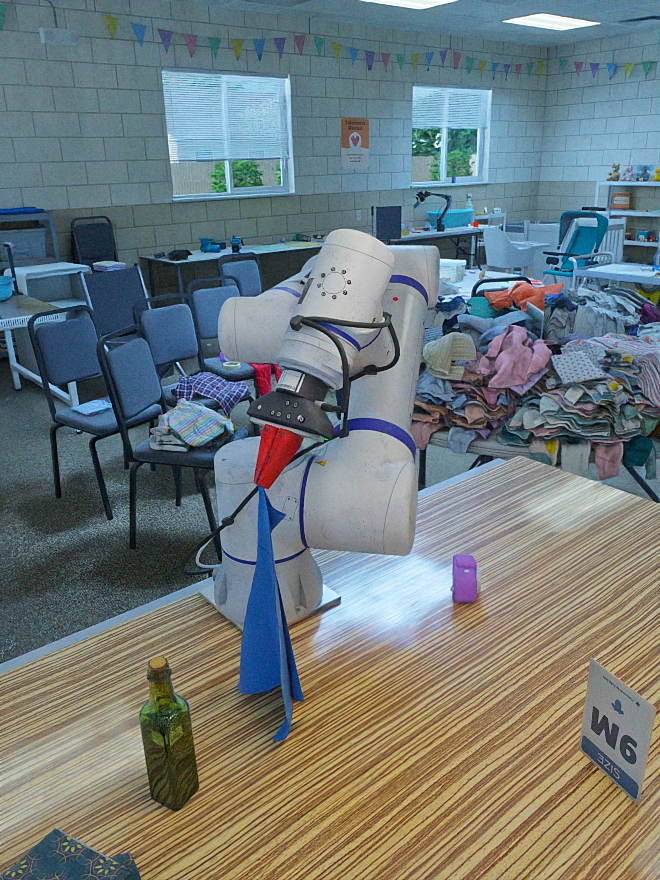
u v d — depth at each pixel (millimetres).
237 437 3096
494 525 1547
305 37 7553
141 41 6459
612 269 4595
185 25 6724
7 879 795
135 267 5099
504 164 10052
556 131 10218
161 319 3758
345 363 847
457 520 1573
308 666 1129
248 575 1206
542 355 2239
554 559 1410
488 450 2207
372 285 905
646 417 2241
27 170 6201
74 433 4498
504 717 1016
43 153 6246
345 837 842
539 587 1320
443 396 2312
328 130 8047
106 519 3388
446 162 9481
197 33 6817
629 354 2131
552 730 990
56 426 3463
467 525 1550
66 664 1148
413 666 1123
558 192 10430
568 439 2125
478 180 9954
